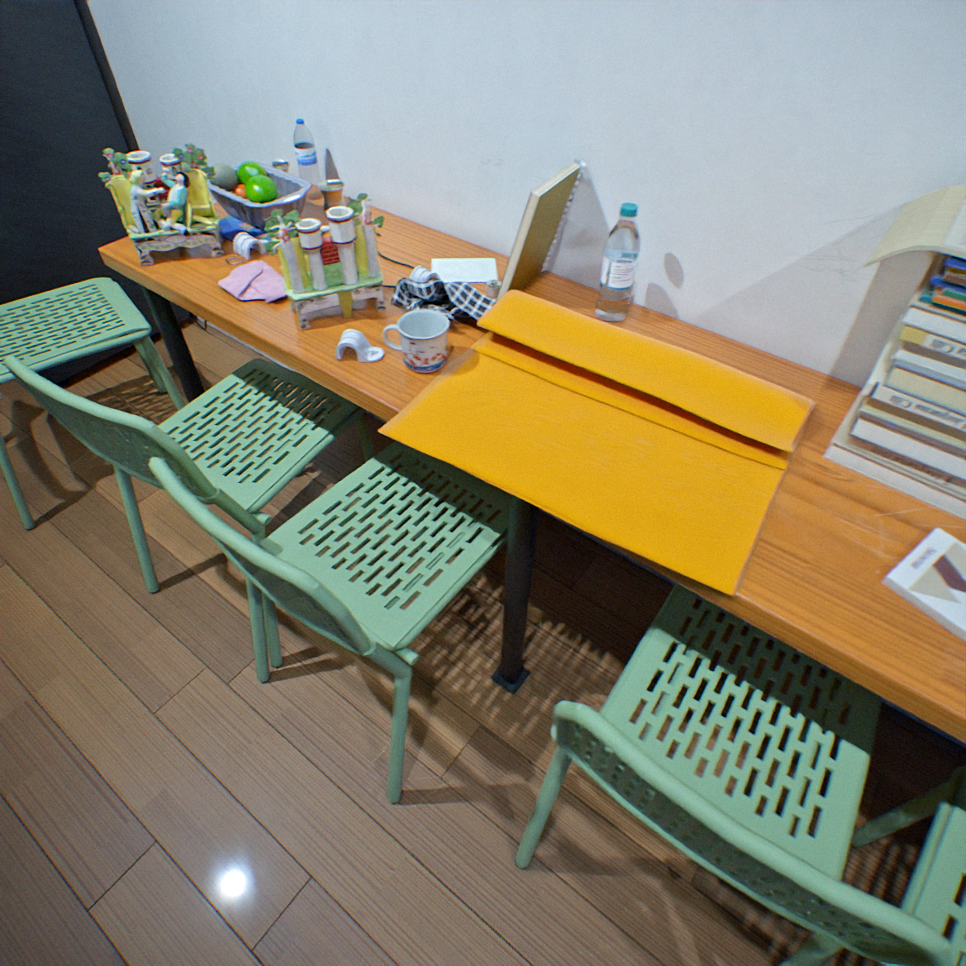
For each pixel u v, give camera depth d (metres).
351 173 1.570
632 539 0.852
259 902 1.192
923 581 0.798
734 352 1.166
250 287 1.283
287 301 1.265
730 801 0.909
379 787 1.337
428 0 1.185
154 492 1.908
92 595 1.654
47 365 1.620
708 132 1.021
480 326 1.137
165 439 1.008
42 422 2.119
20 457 2.003
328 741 1.402
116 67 1.925
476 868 1.236
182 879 1.216
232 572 1.711
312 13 1.364
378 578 1.169
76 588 1.668
